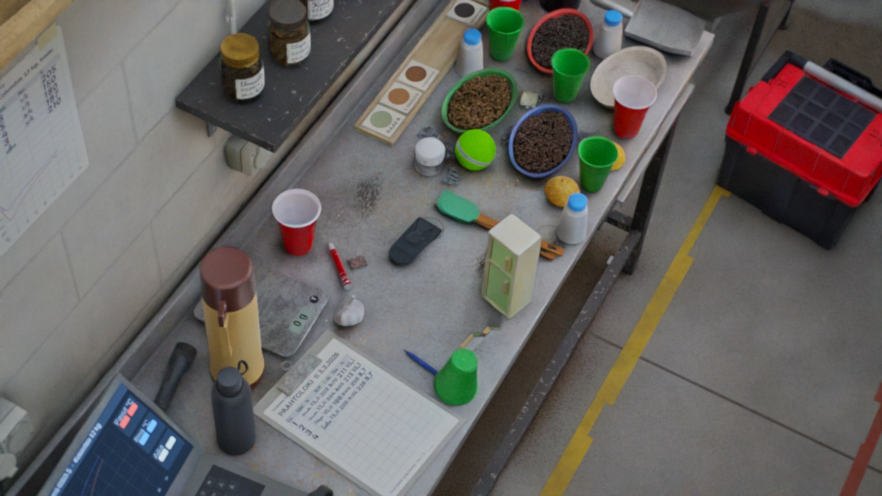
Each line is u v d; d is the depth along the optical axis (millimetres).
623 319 3902
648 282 3982
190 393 2645
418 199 2954
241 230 2820
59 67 2031
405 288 2816
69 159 2164
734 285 3994
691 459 3652
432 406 2653
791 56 4074
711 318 3921
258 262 2812
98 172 2263
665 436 3688
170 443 2491
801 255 4072
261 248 2855
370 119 3065
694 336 3882
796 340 3894
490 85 3123
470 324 2774
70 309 2375
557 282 2847
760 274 4022
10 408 2269
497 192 2977
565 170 3025
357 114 3086
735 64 4518
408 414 2640
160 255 2598
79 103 2124
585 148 2954
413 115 3083
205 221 2712
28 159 2061
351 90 3035
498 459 3395
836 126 3916
